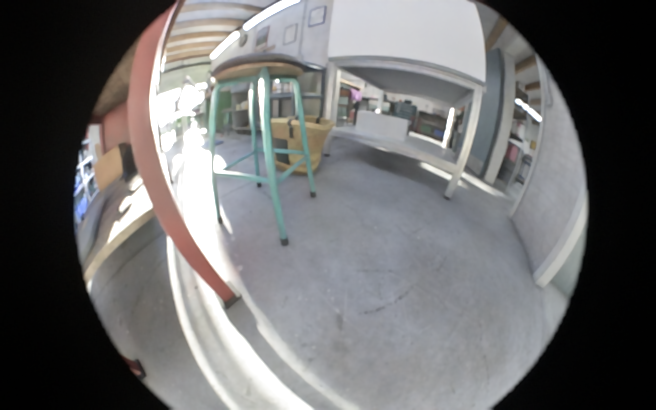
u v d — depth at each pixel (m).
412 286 0.397
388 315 0.329
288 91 1.274
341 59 0.763
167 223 0.150
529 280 0.283
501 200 1.033
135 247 0.312
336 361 0.234
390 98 4.610
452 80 0.499
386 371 0.206
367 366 0.222
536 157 0.396
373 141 0.988
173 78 2.222
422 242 0.548
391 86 1.422
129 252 0.275
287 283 0.391
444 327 0.275
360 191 0.825
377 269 0.449
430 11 0.243
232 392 0.117
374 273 0.437
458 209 0.774
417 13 0.304
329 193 0.783
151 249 0.348
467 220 0.688
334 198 0.750
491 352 0.141
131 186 0.178
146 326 0.124
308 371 0.209
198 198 0.664
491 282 0.358
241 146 1.479
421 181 1.036
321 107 1.561
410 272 0.438
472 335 0.224
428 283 0.401
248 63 0.232
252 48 1.533
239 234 0.512
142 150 0.086
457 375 0.138
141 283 0.222
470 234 0.592
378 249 0.515
